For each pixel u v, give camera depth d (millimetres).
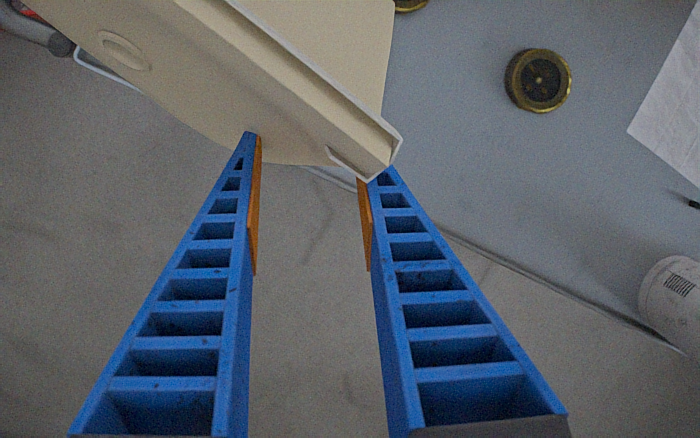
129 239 1456
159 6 129
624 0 563
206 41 136
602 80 583
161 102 217
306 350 1573
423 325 137
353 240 1507
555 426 105
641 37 574
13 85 1330
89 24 177
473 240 614
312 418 1630
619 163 608
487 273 1562
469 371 116
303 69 149
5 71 1319
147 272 1482
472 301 133
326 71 169
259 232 1481
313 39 172
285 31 164
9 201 1402
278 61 143
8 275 1451
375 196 165
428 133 583
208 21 132
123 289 1488
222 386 112
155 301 131
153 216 1447
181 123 1396
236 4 135
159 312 129
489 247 618
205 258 148
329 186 1466
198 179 1434
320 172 559
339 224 1493
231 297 132
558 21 564
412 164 589
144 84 205
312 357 1580
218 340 122
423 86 570
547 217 616
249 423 1618
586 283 640
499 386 118
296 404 1614
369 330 1574
